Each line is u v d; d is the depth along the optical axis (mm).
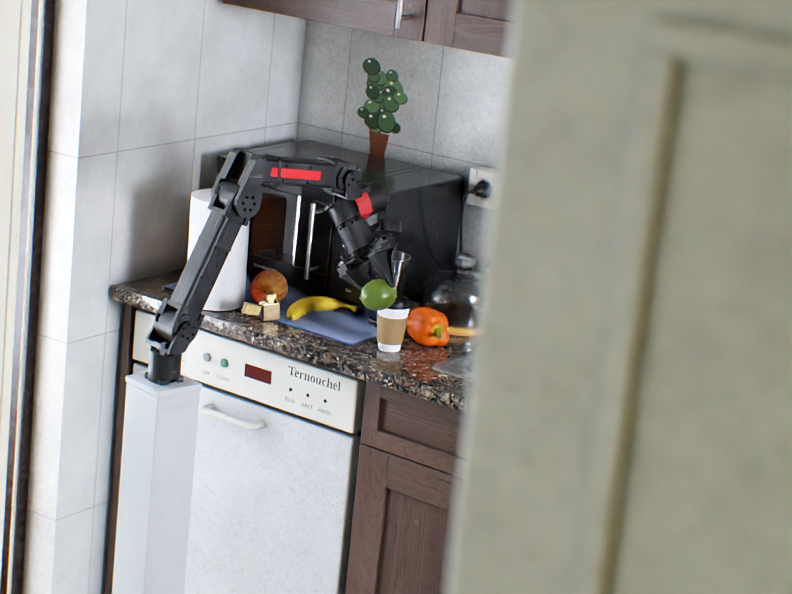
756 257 652
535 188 700
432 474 3779
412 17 3949
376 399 3835
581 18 679
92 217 4090
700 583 684
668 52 658
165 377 3650
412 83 4374
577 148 687
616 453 693
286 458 4008
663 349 679
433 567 3821
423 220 4189
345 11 4049
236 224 3662
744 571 673
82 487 4261
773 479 661
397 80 4397
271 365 3989
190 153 4300
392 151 4435
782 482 659
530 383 714
